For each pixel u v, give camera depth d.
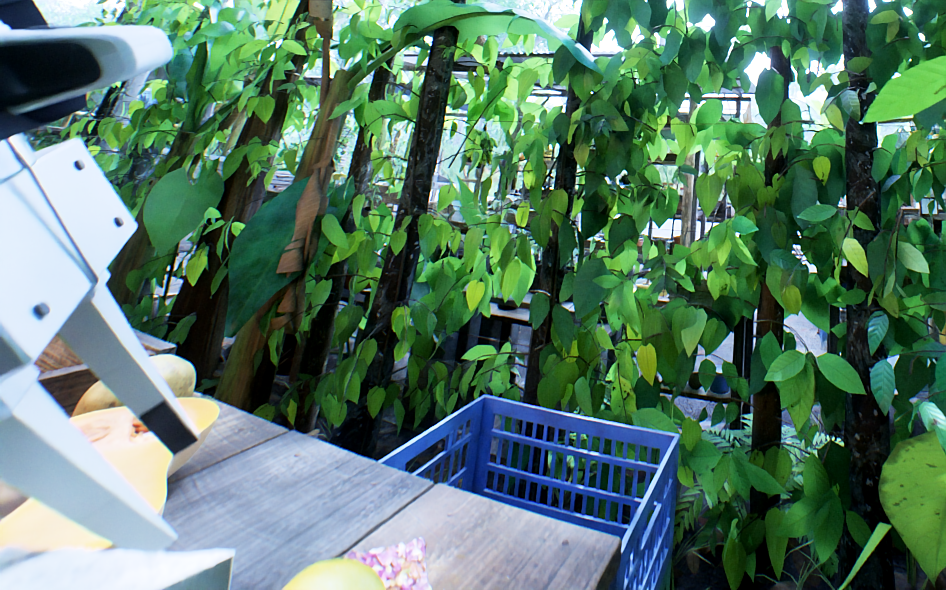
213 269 1.811
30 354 0.125
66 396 0.401
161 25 2.401
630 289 1.295
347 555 0.293
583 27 1.858
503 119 2.107
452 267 1.747
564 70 1.553
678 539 1.161
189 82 2.096
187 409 0.374
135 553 0.139
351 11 7.215
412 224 1.664
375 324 1.508
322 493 0.362
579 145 1.493
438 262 1.783
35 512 0.239
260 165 1.798
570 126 1.500
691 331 1.209
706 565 1.172
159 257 1.680
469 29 2.001
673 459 0.780
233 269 1.417
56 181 0.173
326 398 1.488
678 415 1.515
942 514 0.639
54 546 0.220
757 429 1.266
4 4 0.172
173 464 0.318
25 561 0.126
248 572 0.276
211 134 1.975
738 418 1.701
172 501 0.324
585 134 1.522
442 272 1.742
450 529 0.342
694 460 1.082
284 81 2.153
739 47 1.547
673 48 1.505
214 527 0.307
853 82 1.487
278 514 0.331
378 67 2.062
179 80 2.171
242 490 0.349
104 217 0.193
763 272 1.310
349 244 1.562
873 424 1.096
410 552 0.305
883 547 0.984
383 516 0.347
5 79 0.137
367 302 2.158
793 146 1.555
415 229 1.668
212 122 2.106
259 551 0.294
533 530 0.352
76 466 0.141
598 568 0.319
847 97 1.009
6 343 0.121
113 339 0.190
